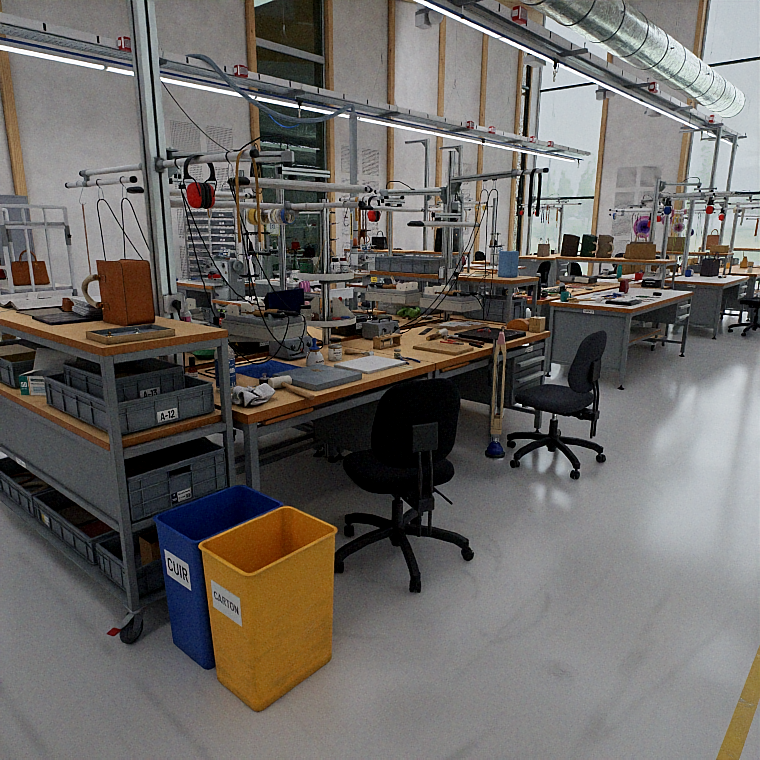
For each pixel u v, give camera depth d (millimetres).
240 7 9323
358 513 2876
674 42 8945
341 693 1938
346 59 11122
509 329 4271
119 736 1770
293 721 1828
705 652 2135
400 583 2538
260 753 1716
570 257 7827
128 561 2083
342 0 10817
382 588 2502
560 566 2672
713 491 3444
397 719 1837
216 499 2230
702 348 7553
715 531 2989
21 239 7169
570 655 2117
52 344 2154
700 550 2812
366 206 4487
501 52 14864
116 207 8405
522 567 2663
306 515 2062
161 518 2067
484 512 3174
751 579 2582
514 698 1922
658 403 5169
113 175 8301
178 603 2056
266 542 2080
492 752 1724
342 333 3961
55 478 2426
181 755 1708
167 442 2120
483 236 15656
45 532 2661
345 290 6716
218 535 1925
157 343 2025
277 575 1794
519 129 15928
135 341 1995
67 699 1907
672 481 3577
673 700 1917
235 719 1834
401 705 1891
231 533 1959
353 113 8314
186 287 7384
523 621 2298
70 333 2135
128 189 3090
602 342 3562
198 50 8925
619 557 2748
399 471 2530
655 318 6685
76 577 2568
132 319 2283
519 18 5413
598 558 2739
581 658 2102
